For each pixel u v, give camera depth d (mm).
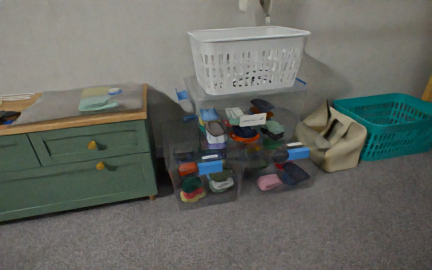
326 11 1416
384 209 1186
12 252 1039
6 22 1116
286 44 960
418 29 1606
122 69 1324
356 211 1180
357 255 981
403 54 1675
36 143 954
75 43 1216
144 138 1046
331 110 1603
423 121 1410
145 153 1082
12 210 1081
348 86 1703
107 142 1026
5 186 1020
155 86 1407
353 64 1626
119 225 1147
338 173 1435
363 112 1814
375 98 1788
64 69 1262
